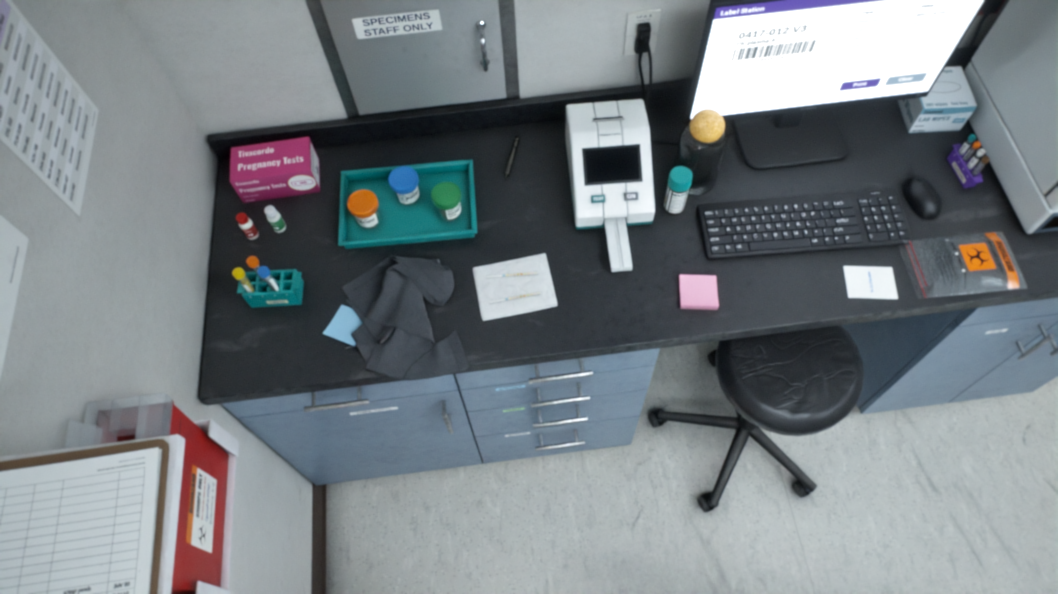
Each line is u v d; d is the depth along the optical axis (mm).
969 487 2260
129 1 1390
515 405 1818
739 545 2203
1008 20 1558
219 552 1247
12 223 1000
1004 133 1612
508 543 2225
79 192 1168
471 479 2316
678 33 1626
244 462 1713
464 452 2106
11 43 1044
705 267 1592
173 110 1563
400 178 1630
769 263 1592
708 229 1610
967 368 1999
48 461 824
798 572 2164
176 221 1510
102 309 1195
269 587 1772
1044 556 2164
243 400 1520
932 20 1435
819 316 1531
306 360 1520
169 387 1391
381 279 1596
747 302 1551
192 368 1500
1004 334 1803
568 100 1730
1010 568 2152
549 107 1743
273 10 1446
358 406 1695
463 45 1549
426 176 1720
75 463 818
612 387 1791
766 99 1577
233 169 1646
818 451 2324
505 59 1625
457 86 1650
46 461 824
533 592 2160
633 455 2335
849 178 1686
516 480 2310
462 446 2055
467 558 2208
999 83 1609
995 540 2188
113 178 1281
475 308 1563
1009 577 2141
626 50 1643
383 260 1611
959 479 2272
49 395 1034
